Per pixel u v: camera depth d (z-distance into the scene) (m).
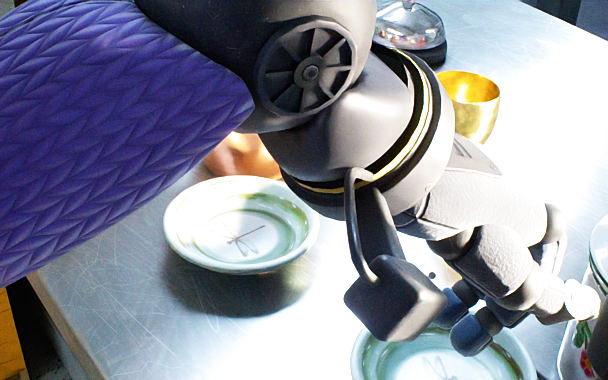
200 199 0.508
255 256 0.475
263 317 0.443
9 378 1.521
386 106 0.228
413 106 0.255
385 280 0.201
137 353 0.415
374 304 0.201
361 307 0.202
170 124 0.198
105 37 0.190
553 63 0.753
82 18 0.194
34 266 0.215
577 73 0.738
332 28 0.199
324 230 0.513
